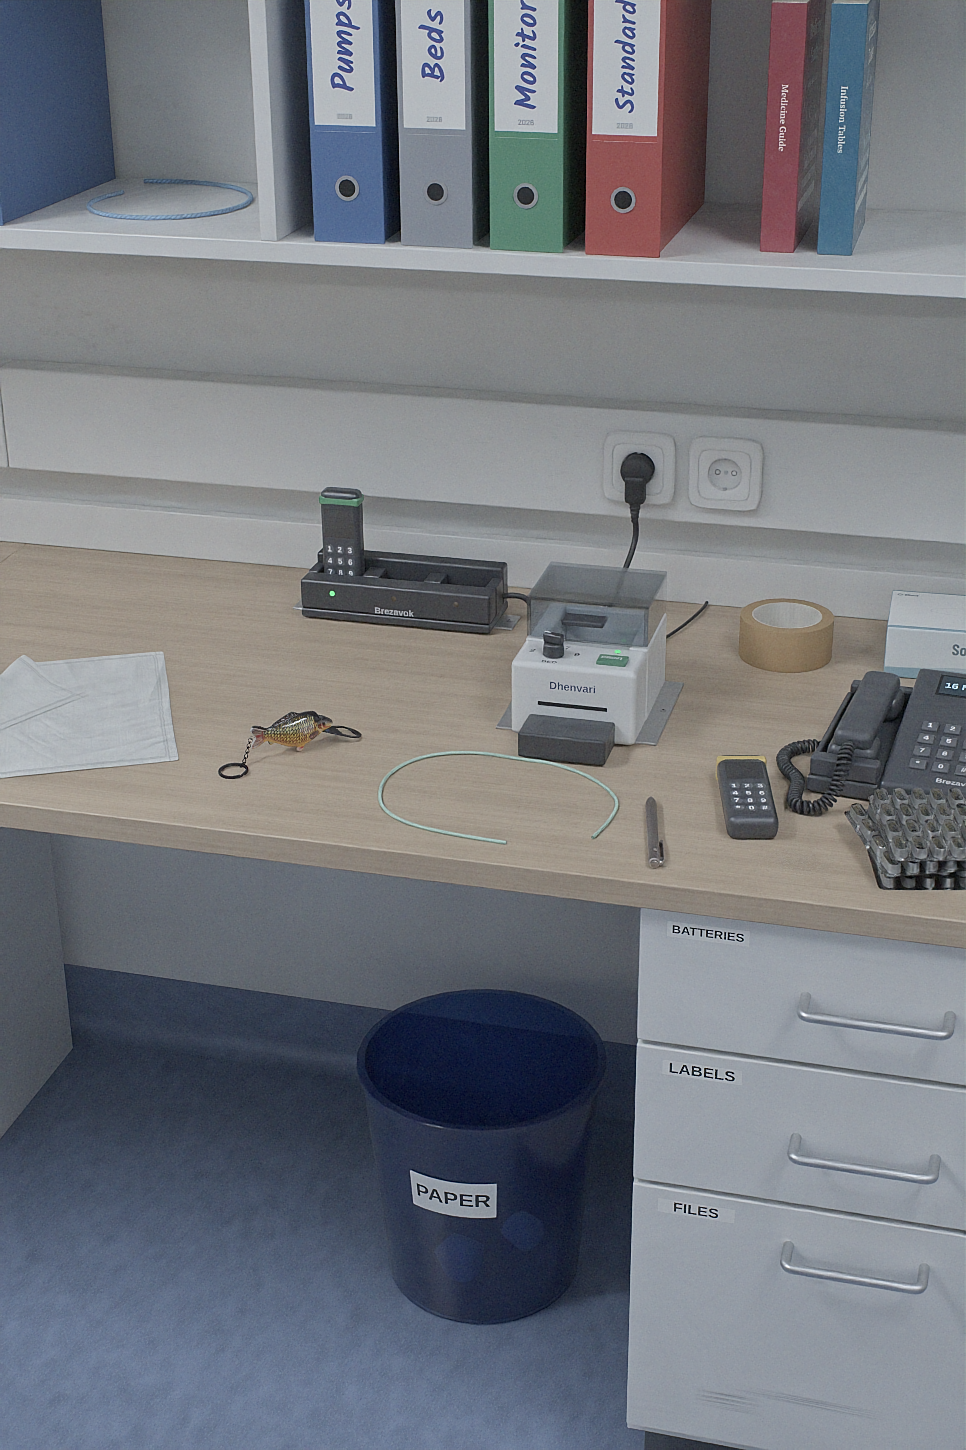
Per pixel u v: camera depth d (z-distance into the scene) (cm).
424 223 206.0
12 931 271.9
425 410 241.4
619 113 196.5
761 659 226.8
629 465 234.4
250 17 201.2
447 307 240.5
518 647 233.6
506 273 204.9
